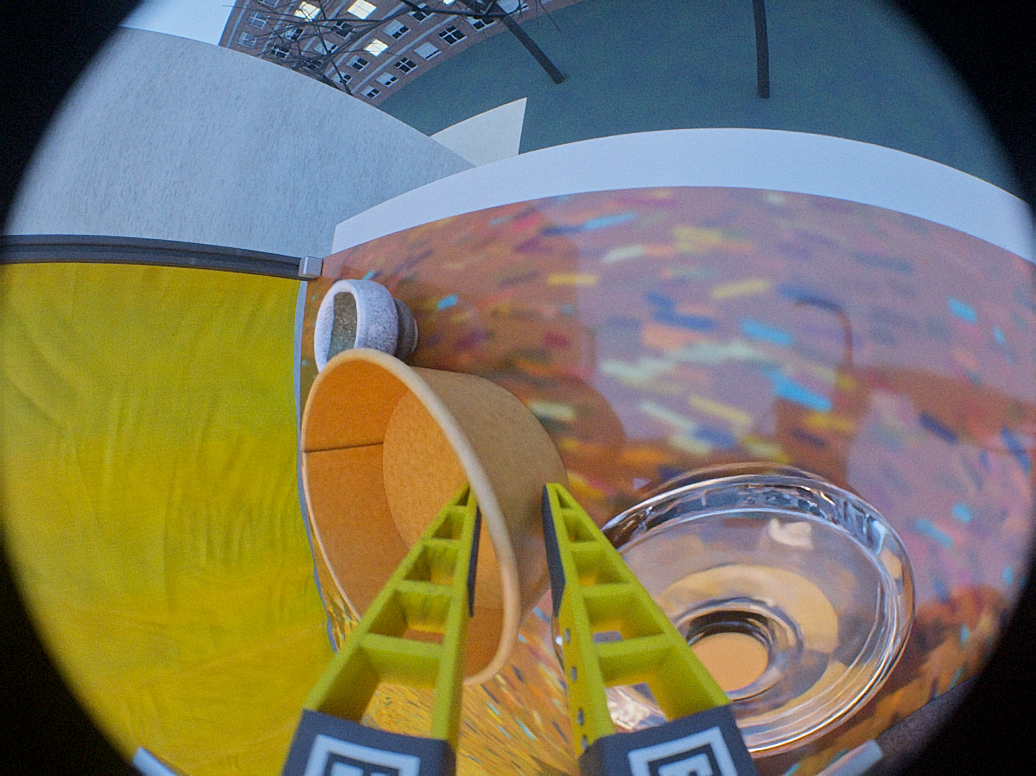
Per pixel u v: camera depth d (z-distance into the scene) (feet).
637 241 0.365
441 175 3.592
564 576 0.210
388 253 0.648
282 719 0.824
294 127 1.982
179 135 1.156
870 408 0.223
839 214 0.222
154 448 0.583
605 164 0.386
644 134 0.349
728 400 0.319
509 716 0.532
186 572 0.639
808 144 0.229
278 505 1.015
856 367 0.232
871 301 0.214
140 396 0.548
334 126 2.298
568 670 0.166
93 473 0.395
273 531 0.976
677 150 0.329
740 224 0.293
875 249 0.202
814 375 0.262
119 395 0.485
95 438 0.405
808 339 0.263
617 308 0.387
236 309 0.814
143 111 0.772
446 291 0.548
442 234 0.551
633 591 0.191
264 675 0.860
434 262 0.564
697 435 0.340
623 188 0.367
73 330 0.331
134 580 0.459
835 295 0.240
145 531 0.551
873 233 0.200
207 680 0.615
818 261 0.247
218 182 1.625
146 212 1.185
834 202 0.222
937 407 0.166
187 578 0.635
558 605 0.213
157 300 0.573
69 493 0.313
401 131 2.934
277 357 0.962
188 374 0.691
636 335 0.376
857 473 0.230
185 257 0.541
